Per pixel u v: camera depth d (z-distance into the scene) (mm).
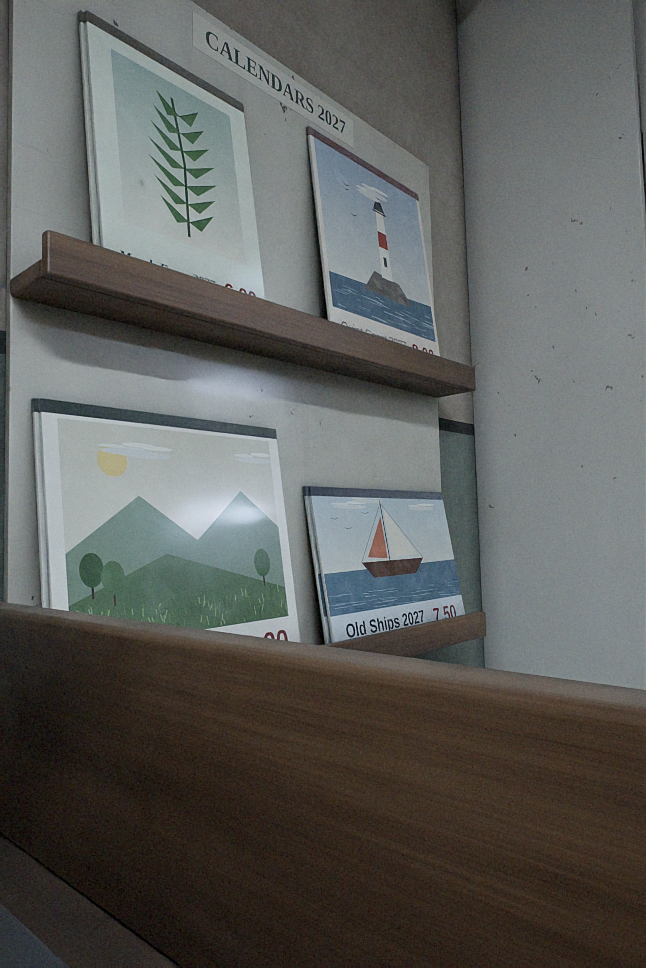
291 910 200
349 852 185
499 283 1213
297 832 199
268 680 211
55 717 310
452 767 164
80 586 600
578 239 1115
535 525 1149
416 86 1173
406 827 173
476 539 1218
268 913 207
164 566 669
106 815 275
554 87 1154
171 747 245
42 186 635
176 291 651
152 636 258
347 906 185
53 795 308
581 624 1088
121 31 701
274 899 205
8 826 341
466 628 1007
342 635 842
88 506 622
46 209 636
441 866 165
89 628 292
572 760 144
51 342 631
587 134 1111
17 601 591
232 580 729
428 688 170
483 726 158
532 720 150
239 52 840
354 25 1048
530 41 1189
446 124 1243
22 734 333
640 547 1030
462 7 1290
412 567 989
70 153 659
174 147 724
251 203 799
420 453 1081
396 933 174
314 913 194
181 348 742
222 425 764
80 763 292
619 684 1044
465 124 1276
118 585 628
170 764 245
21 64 628
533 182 1175
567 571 1108
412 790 172
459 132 1278
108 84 674
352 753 186
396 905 174
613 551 1058
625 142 1068
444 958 163
